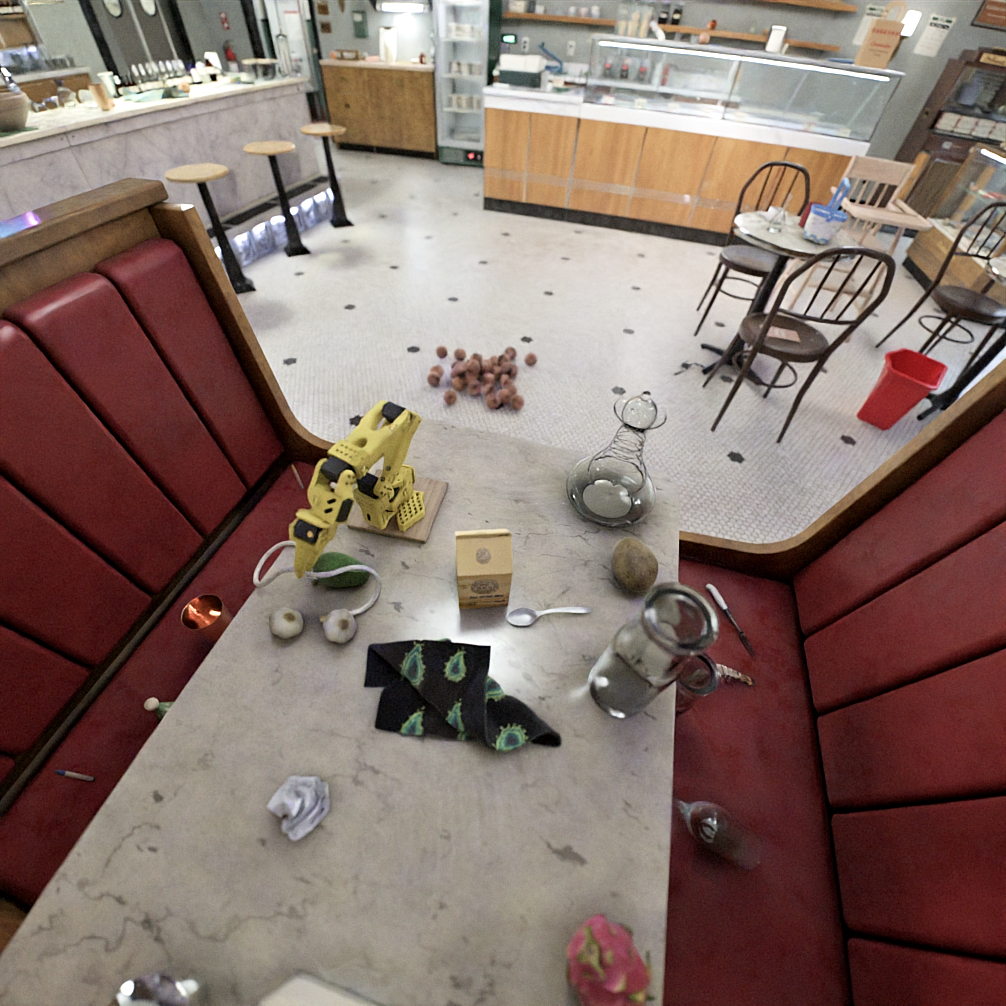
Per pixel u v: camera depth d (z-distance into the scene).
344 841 0.488
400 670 0.590
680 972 0.622
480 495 0.835
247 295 2.909
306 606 0.673
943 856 0.538
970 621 0.602
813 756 0.823
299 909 0.447
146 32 4.684
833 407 2.378
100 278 0.723
